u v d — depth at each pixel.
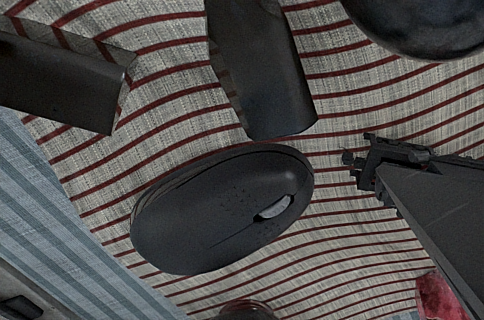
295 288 0.320
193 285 0.300
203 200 0.223
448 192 0.056
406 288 0.341
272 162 0.231
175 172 0.238
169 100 0.221
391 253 0.315
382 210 0.290
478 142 0.270
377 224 0.296
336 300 0.335
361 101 0.240
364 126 0.250
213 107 0.228
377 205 0.286
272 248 0.293
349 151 0.258
